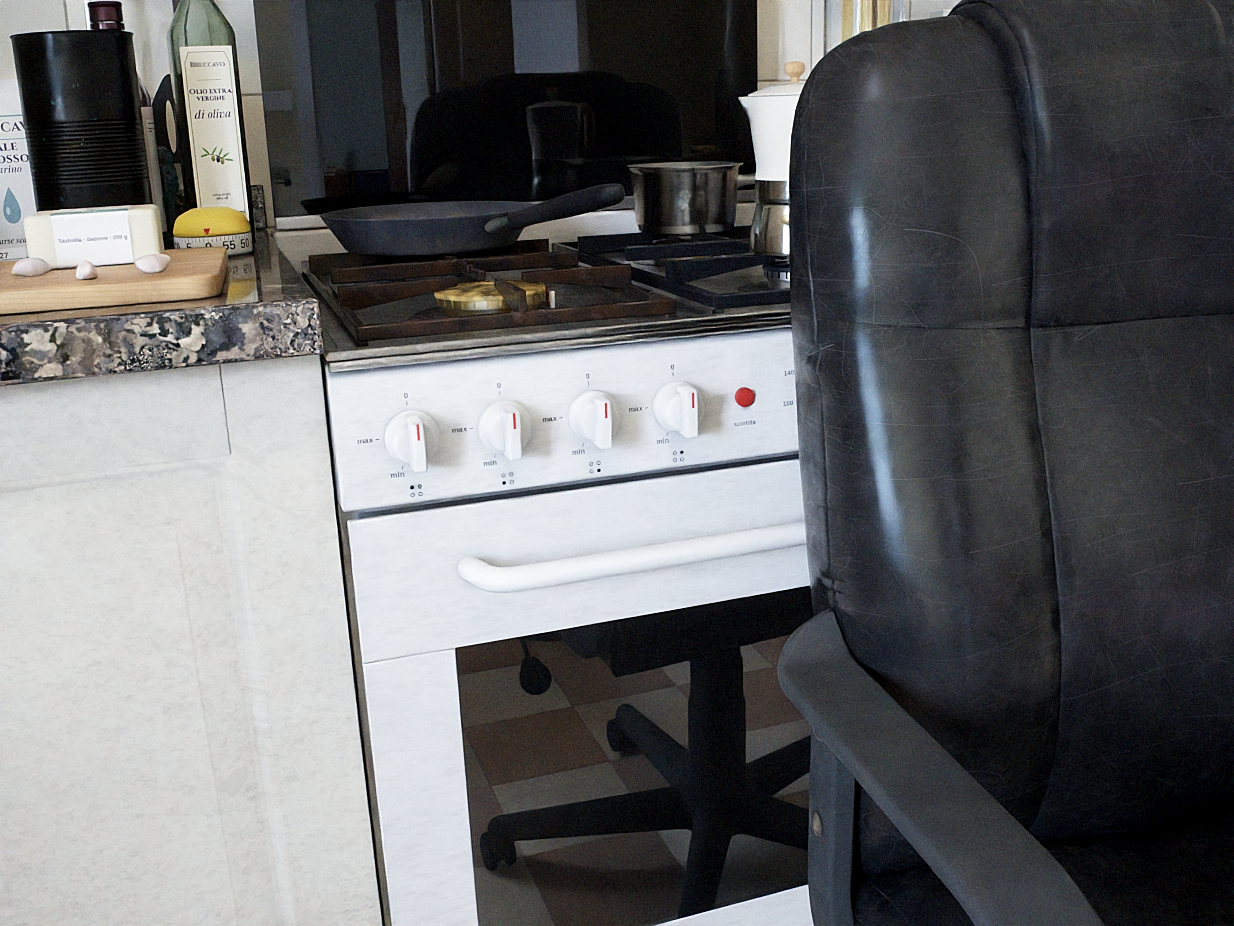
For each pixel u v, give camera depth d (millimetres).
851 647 734
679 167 1234
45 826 862
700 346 926
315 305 792
